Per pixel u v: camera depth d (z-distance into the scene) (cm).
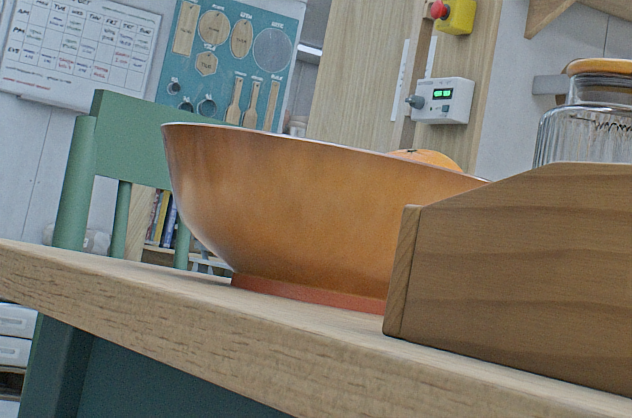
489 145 252.7
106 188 603.9
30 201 583.7
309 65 1182.6
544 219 37.2
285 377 38.1
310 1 906.1
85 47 603.1
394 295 42.3
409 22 452.5
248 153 61.2
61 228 110.1
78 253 74.5
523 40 259.8
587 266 35.3
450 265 40.3
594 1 264.4
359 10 486.0
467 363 34.9
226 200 62.4
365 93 465.2
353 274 62.6
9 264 64.0
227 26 643.9
